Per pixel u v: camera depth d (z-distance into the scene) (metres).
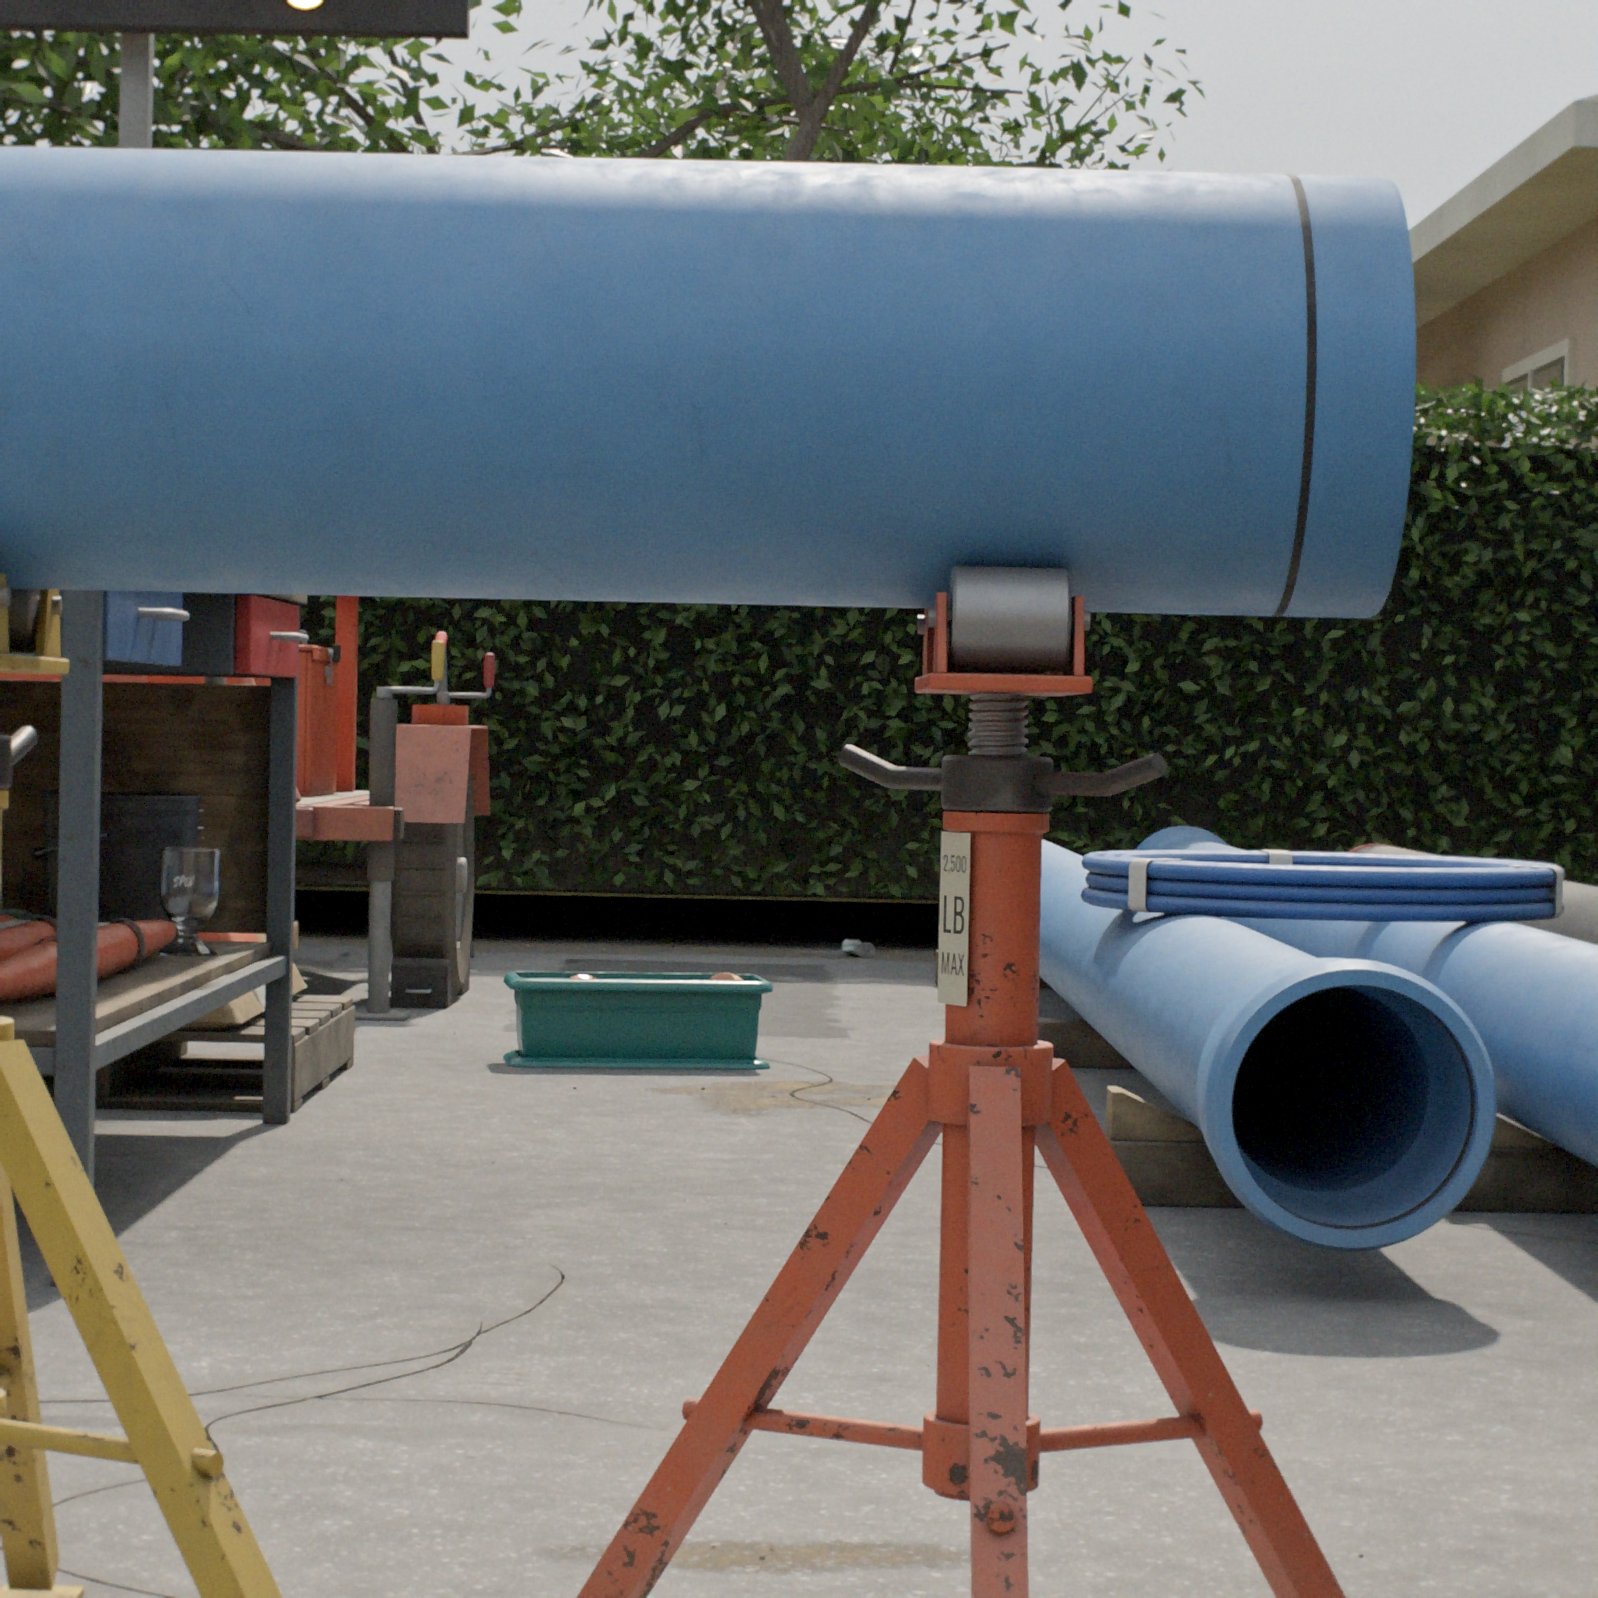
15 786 6.000
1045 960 7.334
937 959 9.521
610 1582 2.539
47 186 2.302
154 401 2.262
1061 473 2.277
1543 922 7.254
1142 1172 5.169
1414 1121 4.578
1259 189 2.331
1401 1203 4.401
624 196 2.305
